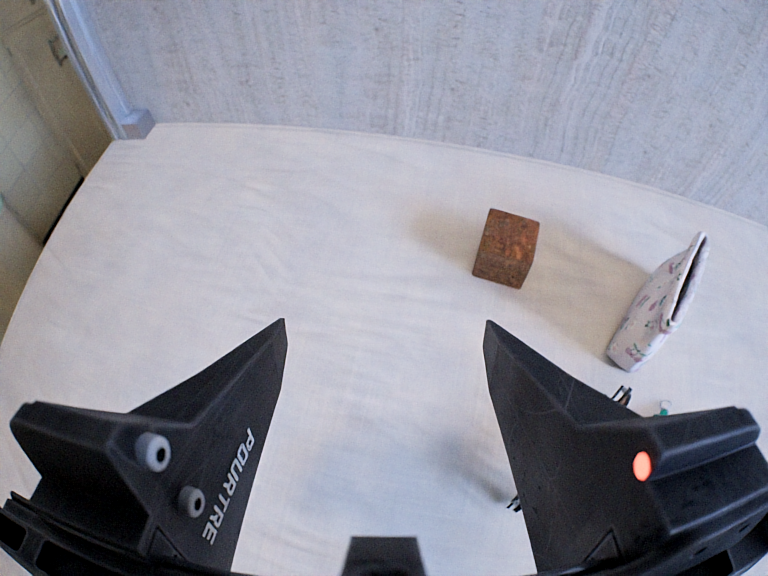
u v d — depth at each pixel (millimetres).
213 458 77
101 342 381
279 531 293
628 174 462
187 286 413
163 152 526
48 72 957
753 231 430
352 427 339
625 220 439
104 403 346
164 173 503
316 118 512
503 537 285
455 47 383
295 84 467
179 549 59
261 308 398
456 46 381
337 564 279
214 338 383
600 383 347
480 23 350
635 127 399
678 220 439
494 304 392
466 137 488
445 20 357
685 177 430
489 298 396
